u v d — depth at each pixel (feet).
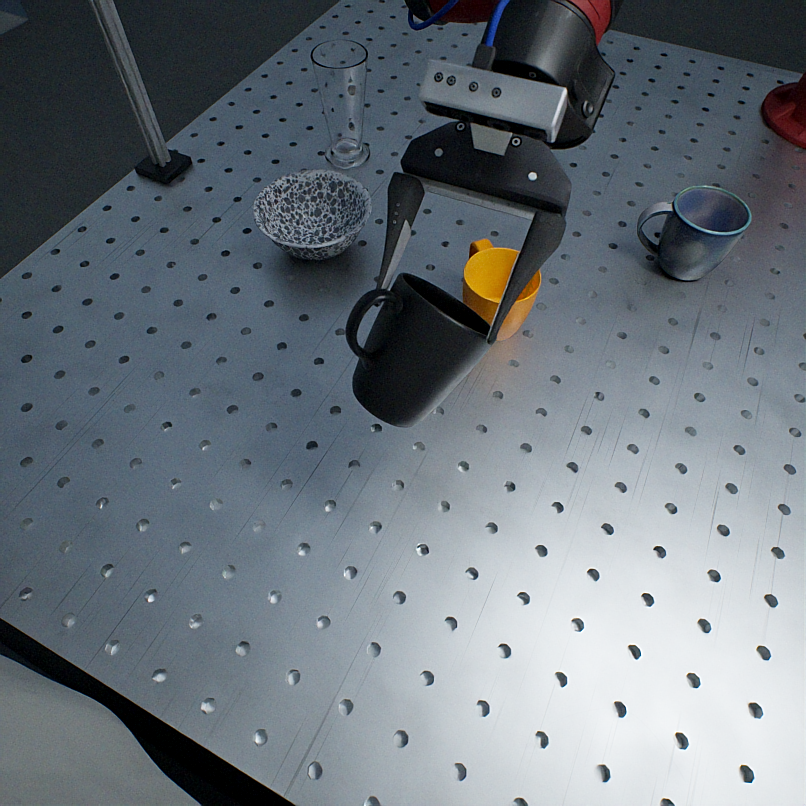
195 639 1.670
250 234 2.608
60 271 2.473
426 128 3.069
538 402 2.126
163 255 2.530
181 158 2.846
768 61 8.717
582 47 1.326
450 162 1.353
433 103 1.210
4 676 1.234
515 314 2.108
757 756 1.522
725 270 2.507
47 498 1.905
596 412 2.104
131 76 2.458
